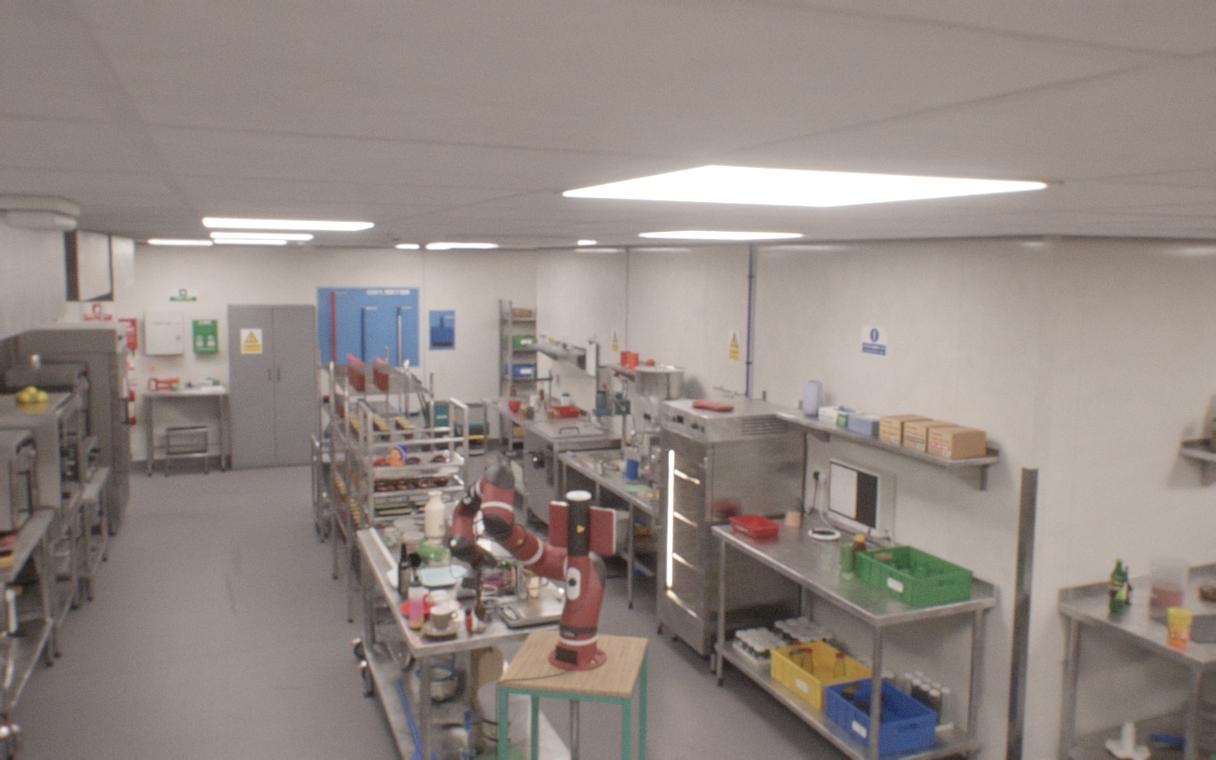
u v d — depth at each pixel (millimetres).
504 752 3194
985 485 4126
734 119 797
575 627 3284
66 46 543
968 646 4251
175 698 4927
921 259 4477
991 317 4078
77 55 567
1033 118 776
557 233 4412
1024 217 2417
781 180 1317
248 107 766
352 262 10890
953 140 919
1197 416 4266
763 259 5780
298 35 513
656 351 7242
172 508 8616
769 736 4621
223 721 4691
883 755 4001
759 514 5281
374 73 616
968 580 4055
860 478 4776
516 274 11663
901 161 1113
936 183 1340
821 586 4185
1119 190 1514
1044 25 474
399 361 11158
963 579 4043
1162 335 4130
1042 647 4023
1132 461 4131
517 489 8612
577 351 8654
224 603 6285
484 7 451
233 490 9310
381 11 461
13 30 511
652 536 7143
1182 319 4169
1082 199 1732
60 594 5885
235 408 10094
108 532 7844
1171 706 4383
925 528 4495
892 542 4643
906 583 3999
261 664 5354
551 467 7569
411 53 554
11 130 937
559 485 7554
